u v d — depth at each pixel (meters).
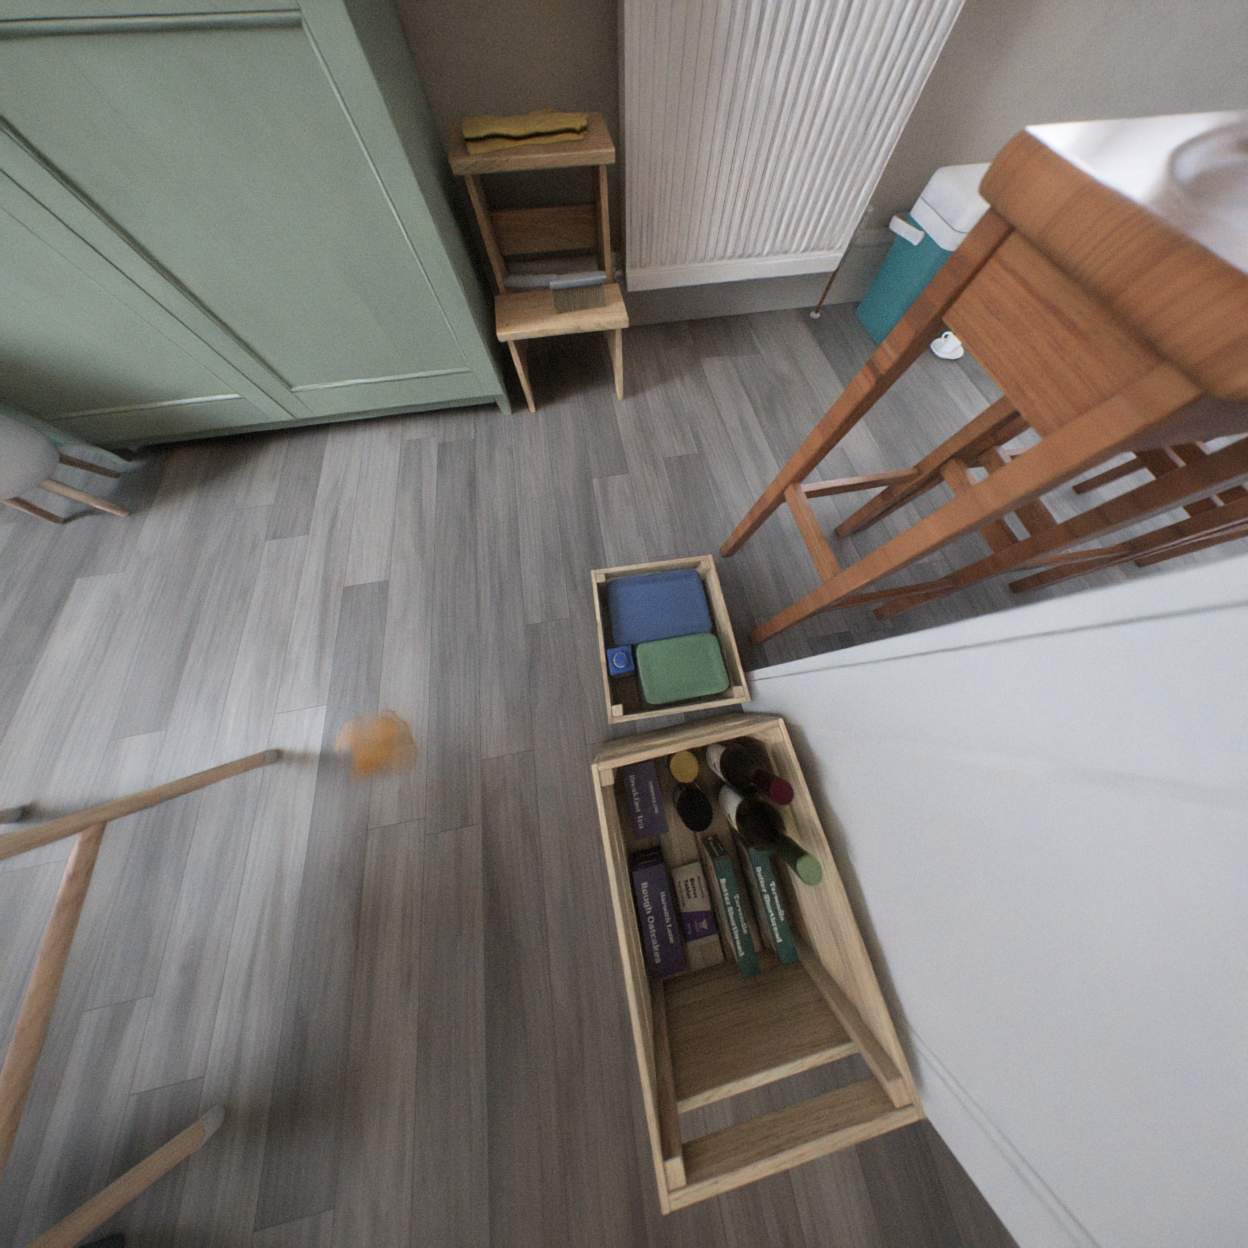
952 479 0.550
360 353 0.762
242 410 0.828
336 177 0.525
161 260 0.573
